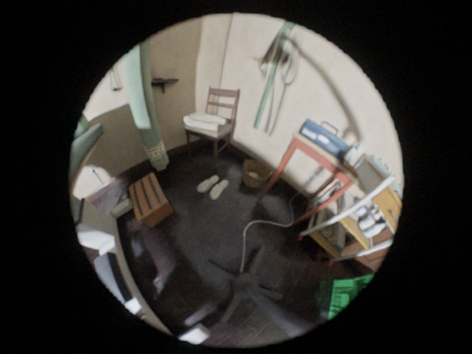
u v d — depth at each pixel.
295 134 0.469
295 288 0.414
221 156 1.316
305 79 0.416
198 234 0.639
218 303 0.335
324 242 0.544
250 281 0.386
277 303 0.344
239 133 1.183
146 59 0.188
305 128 0.457
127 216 0.544
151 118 0.499
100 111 0.241
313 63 0.293
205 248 0.582
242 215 0.809
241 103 0.928
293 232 0.752
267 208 0.893
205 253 0.559
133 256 0.375
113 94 0.257
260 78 0.633
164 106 0.703
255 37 0.347
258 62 0.532
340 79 0.243
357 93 0.211
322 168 0.683
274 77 0.506
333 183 0.647
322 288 0.369
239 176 1.115
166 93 0.623
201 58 0.545
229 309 0.273
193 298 0.328
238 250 0.611
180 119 0.939
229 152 1.415
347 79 0.206
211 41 0.421
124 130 0.525
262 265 0.550
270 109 0.714
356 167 0.415
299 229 0.776
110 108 0.305
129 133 0.583
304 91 0.482
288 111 0.667
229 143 1.272
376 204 0.189
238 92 0.806
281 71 0.413
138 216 0.440
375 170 0.217
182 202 0.783
